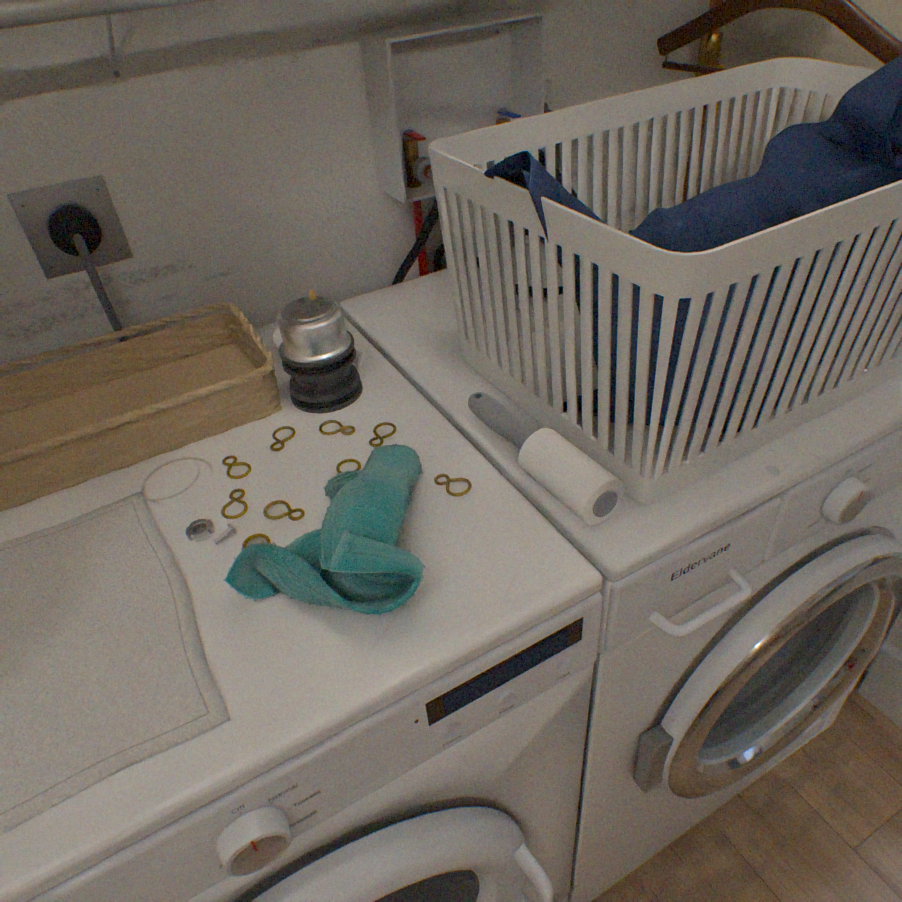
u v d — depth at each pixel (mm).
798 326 622
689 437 753
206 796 499
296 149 1028
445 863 672
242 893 601
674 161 1409
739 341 588
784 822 1325
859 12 960
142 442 773
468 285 802
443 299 1049
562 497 663
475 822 710
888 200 576
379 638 583
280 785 535
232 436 817
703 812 1289
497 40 1088
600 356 625
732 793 1324
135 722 533
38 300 963
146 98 900
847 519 778
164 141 937
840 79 901
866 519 884
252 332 870
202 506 725
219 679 563
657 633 747
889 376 805
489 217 687
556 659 653
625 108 859
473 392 853
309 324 778
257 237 1068
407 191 1091
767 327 595
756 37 1243
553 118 815
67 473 750
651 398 697
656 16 1211
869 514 879
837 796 1355
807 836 1304
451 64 1072
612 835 1067
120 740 522
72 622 612
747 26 1250
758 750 1093
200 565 661
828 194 832
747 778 1321
